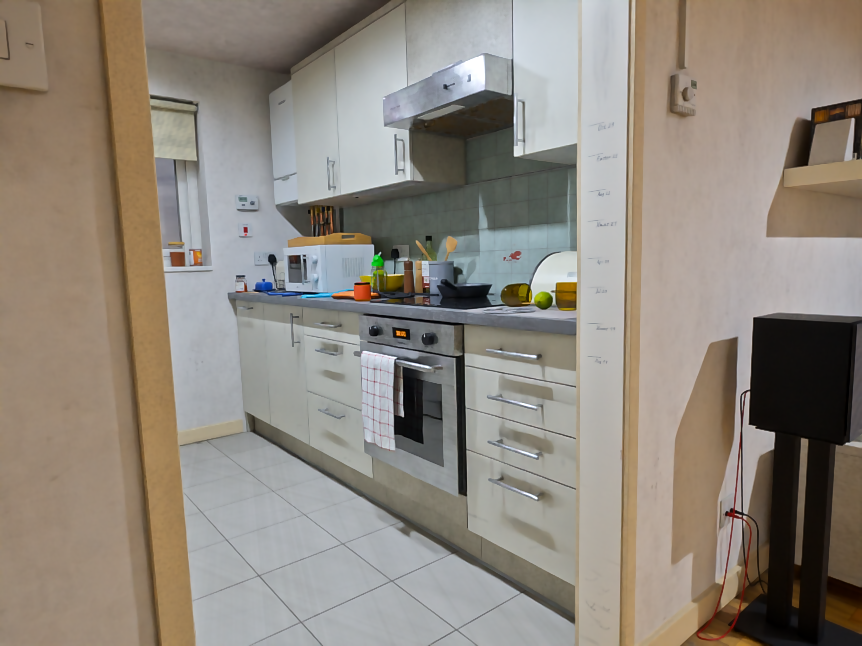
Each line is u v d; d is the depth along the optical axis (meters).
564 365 1.528
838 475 1.676
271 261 3.625
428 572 1.939
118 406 0.641
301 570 1.973
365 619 1.692
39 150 0.577
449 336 1.838
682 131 1.363
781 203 1.769
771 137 1.684
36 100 0.572
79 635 0.635
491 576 1.903
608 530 1.358
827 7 1.880
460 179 2.566
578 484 1.421
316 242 2.932
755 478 1.811
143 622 0.677
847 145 1.661
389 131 2.475
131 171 0.618
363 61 2.581
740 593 1.769
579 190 1.334
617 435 1.312
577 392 1.396
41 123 0.577
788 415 1.454
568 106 1.729
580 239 1.345
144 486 0.658
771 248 1.748
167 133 3.277
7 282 0.569
